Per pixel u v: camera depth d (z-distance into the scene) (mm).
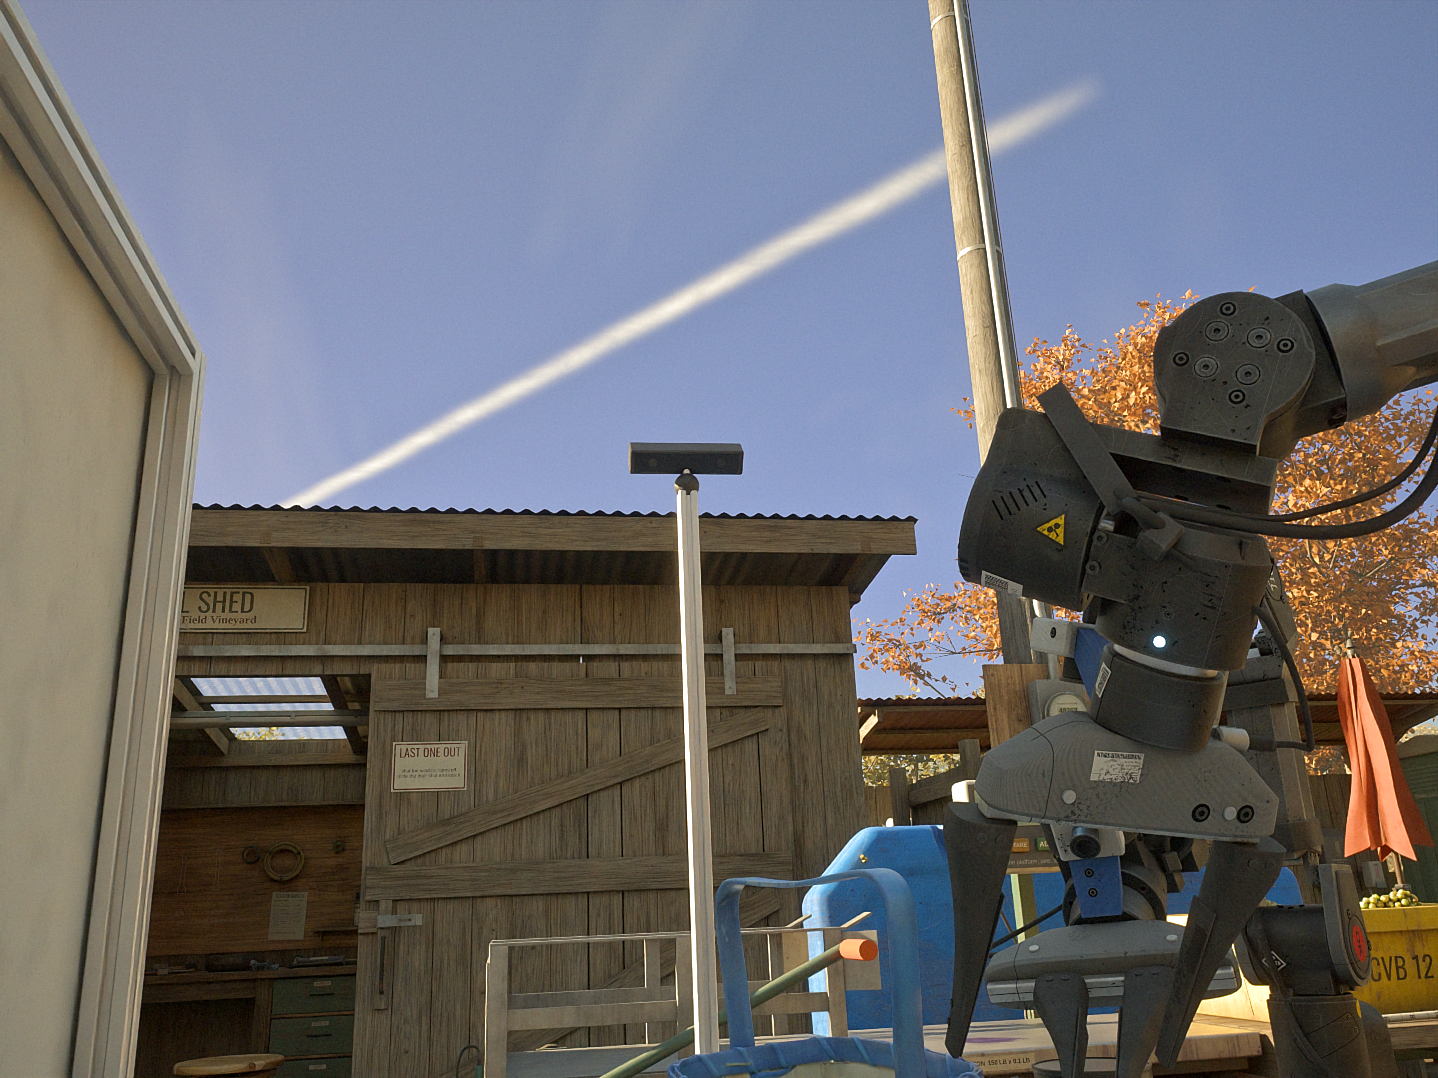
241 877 7329
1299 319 459
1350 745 7486
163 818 7357
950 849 480
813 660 5320
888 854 2740
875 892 2699
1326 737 10212
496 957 1812
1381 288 452
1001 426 497
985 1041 1999
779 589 5398
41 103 817
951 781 6859
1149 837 726
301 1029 6605
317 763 7590
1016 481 483
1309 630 16855
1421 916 2123
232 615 4915
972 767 6409
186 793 7438
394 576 5407
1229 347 457
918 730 9103
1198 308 466
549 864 4762
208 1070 4569
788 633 5339
